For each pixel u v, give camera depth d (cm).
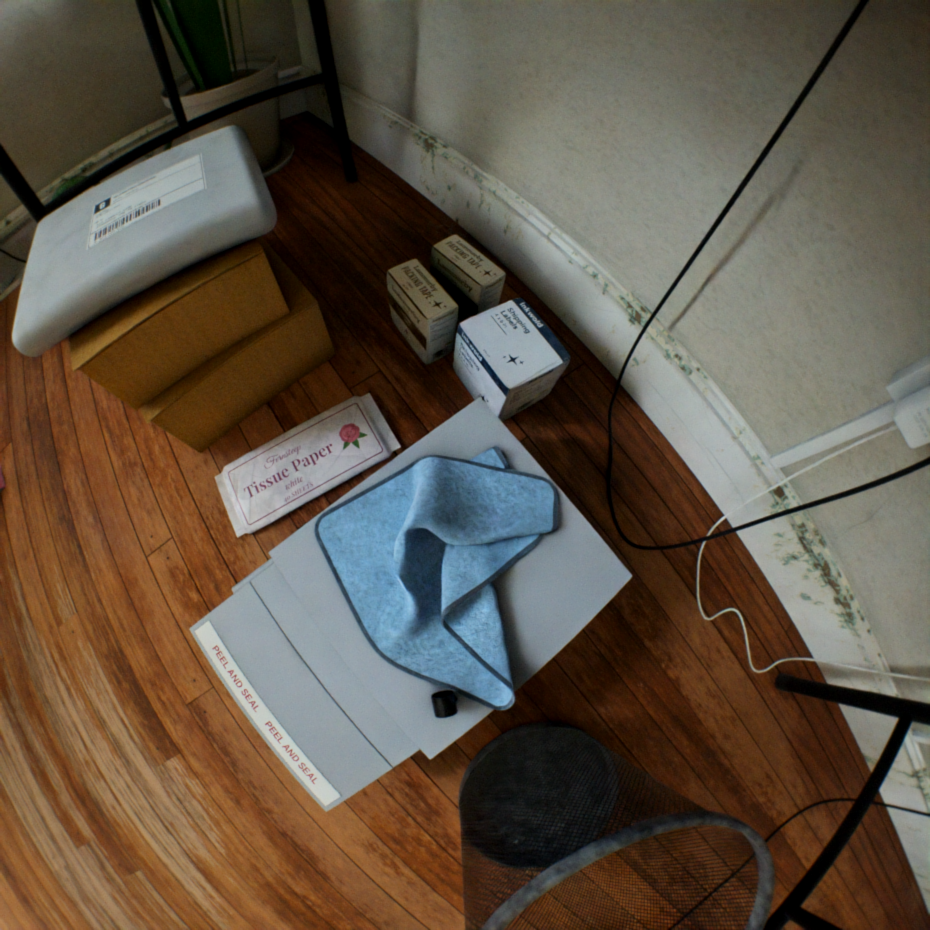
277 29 56.7
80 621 39.9
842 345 27.1
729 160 26.0
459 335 48.5
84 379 51.4
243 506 46.8
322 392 54.4
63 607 40.0
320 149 74.6
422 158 62.0
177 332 33.9
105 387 31.9
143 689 38.7
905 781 31.8
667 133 29.0
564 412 56.9
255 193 29.9
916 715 19.9
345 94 63.9
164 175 30.7
